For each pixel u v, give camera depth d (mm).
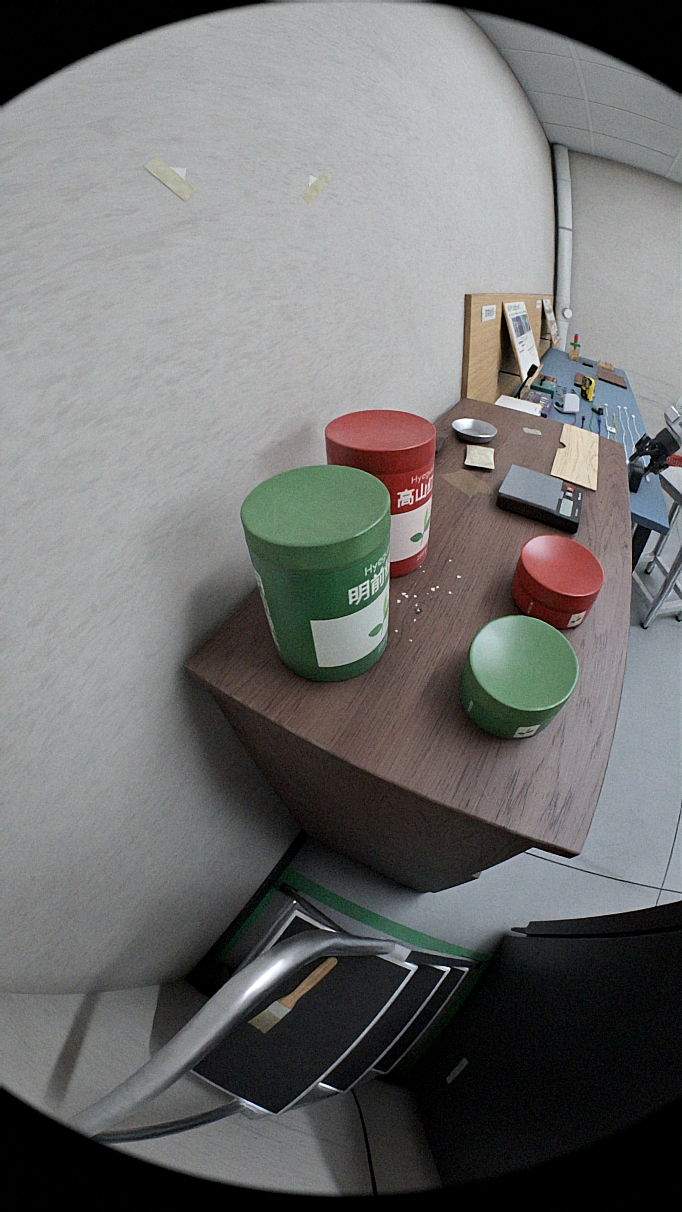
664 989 167
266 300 334
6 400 173
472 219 645
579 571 411
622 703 1359
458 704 372
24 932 240
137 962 480
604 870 922
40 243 124
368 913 943
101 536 294
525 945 655
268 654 424
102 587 311
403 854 609
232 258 271
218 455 380
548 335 2304
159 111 93
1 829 234
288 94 150
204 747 525
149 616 372
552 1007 343
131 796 410
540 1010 363
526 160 838
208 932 739
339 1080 314
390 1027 420
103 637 327
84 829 343
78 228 139
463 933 866
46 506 237
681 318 1747
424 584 484
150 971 530
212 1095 202
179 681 442
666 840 927
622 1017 184
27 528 228
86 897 351
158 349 265
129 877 431
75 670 305
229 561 455
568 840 265
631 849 947
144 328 243
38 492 226
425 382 750
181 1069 86
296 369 424
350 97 196
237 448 399
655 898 783
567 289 2108
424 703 375
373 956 401
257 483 448
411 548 469
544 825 279
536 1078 179
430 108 298
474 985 726
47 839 291
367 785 403
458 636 428
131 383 260
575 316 2317
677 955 200
